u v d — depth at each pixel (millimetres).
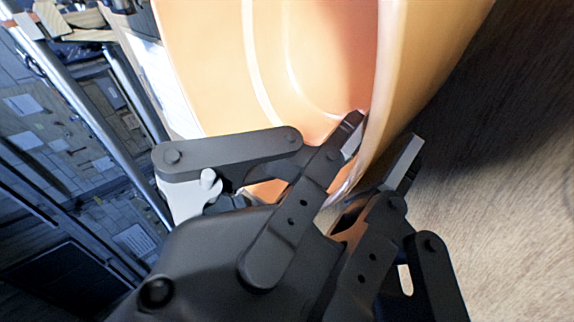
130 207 5264
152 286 63
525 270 201
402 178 106
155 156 73
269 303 68
